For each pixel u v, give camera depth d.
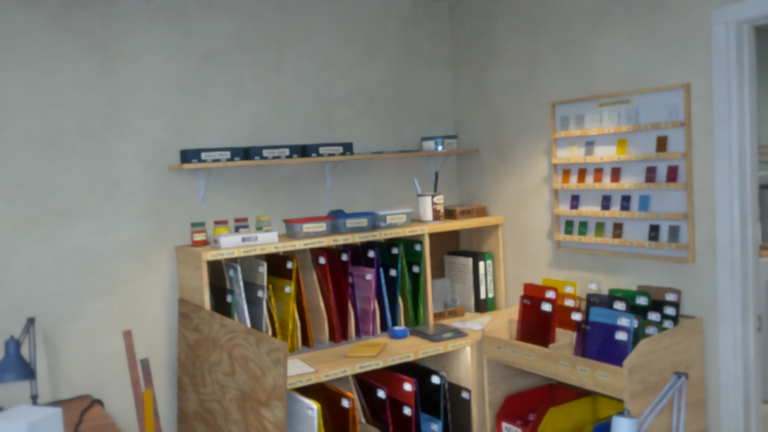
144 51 3.022
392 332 3.208
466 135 3.825
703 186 2.693
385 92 3.659
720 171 2.615
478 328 3.285
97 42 2.922
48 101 2.834
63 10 2.851
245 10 3.250
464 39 3.767
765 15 2.441
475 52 3.703
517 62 3.455
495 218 3.578
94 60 2.919
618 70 2.967
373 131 3.630
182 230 3.133
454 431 3.327
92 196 2.933
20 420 2.245
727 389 2.671
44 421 2.279
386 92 3.662
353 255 3.431
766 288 4.412
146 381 2.772
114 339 2.998
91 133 2.922
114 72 2.961
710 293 2.709
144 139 3.034
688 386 2.690
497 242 3.638
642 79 2.874
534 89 3.377
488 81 3.640
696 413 2.722
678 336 2.648
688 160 2.708
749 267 2.623
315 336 3.255
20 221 2.796
